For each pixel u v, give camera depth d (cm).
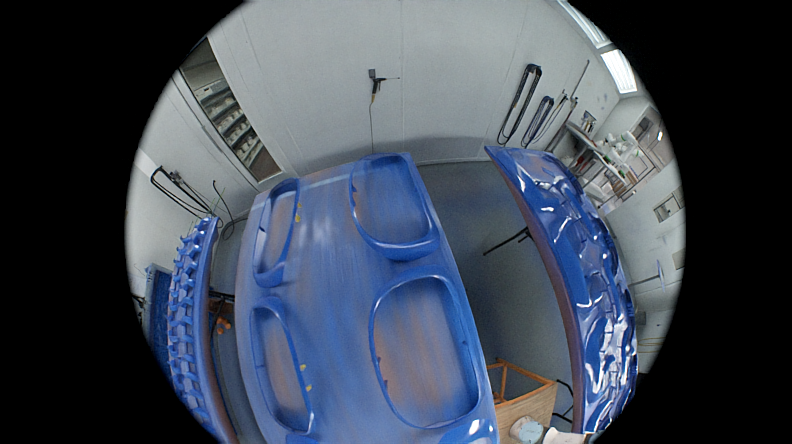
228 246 116.1
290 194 50.0
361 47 50.6
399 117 109.3
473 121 121.8
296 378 22.6
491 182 157.5
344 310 32.8
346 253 39.6
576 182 57.9
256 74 36.0
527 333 85.0
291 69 46.9
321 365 25.6
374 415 19.9
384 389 20.0
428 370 26.4
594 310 26.8
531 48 41.6
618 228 116.8
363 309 33.2
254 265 36.4
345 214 45.3
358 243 41.0
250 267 35.9
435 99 98.0
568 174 60.1
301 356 26.0
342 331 30.4
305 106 75.9
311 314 31.7
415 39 50.6
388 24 38.6
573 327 28.4
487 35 42.8
